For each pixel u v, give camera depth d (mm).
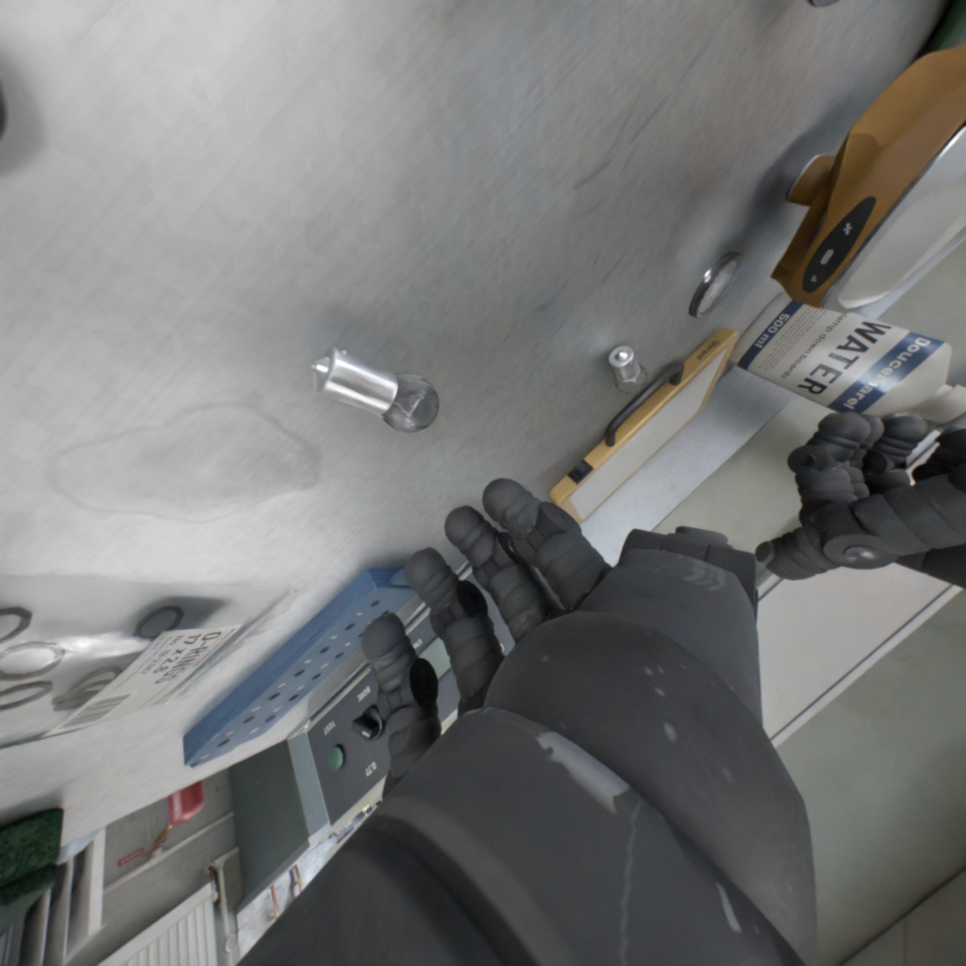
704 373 330
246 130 63
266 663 202
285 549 148
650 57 102
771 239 253
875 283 188
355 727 273
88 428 78
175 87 56
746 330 378
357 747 285
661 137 125
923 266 404
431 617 83
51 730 118
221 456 102
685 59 110
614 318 189
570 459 302
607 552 444
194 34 54
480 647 73
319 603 197
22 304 61
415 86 74
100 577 104
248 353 88
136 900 1440
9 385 66
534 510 73
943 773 287
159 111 56
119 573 107
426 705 70
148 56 53
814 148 201
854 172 164
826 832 303
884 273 181
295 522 140
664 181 141
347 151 74
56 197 56
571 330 171
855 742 313
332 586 193
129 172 59
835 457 109
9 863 148
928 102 146
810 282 201
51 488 81
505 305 132
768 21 120
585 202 123
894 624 303
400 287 102
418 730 66
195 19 53
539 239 122
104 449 83
